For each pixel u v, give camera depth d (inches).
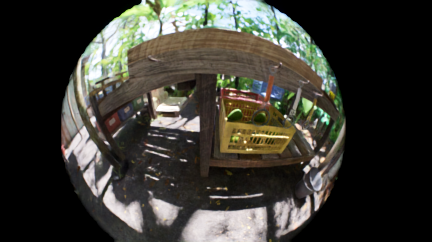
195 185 25.07
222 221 15.71
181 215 17.11
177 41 7.69
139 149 35.02
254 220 14.15
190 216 17.09
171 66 9.96
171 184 24.75
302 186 13.99
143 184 23.08
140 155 32.53
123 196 17.28
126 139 39.35
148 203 18.28
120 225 7.59
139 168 27.69
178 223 14.95
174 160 32.24
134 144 37.10
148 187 22.63
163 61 9.50
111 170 23.44
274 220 11.67
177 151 35.71
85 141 31.76
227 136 17.92
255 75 9.31
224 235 11.90
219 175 27.86
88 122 11.96
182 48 8.37
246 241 8.65
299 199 13.22
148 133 43.94
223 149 20.30
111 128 25.77
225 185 24.92
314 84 6.11
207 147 18.82
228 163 20.95
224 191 23.33
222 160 20.55
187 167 30.20
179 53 8.80
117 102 14.11
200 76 10.96
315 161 20.89
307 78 6.37
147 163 29.99
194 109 65.50
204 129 16.15
